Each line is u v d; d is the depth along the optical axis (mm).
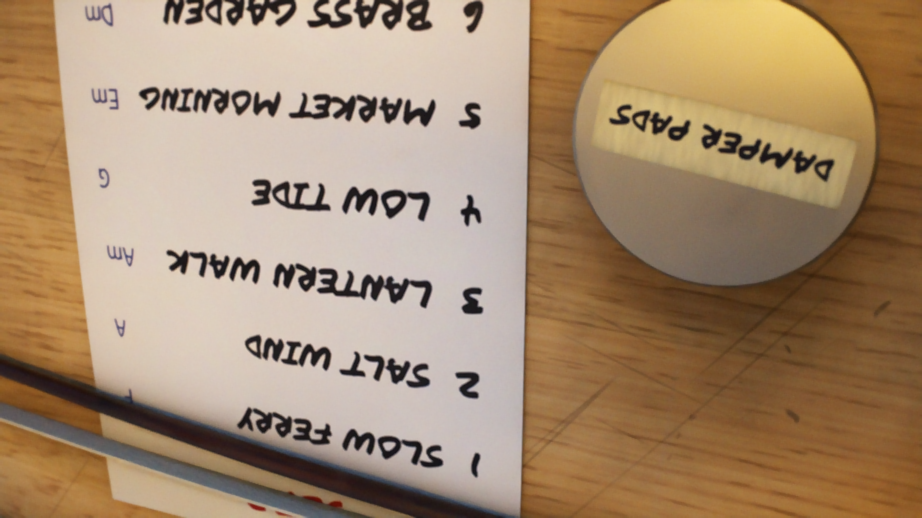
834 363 228
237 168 269
